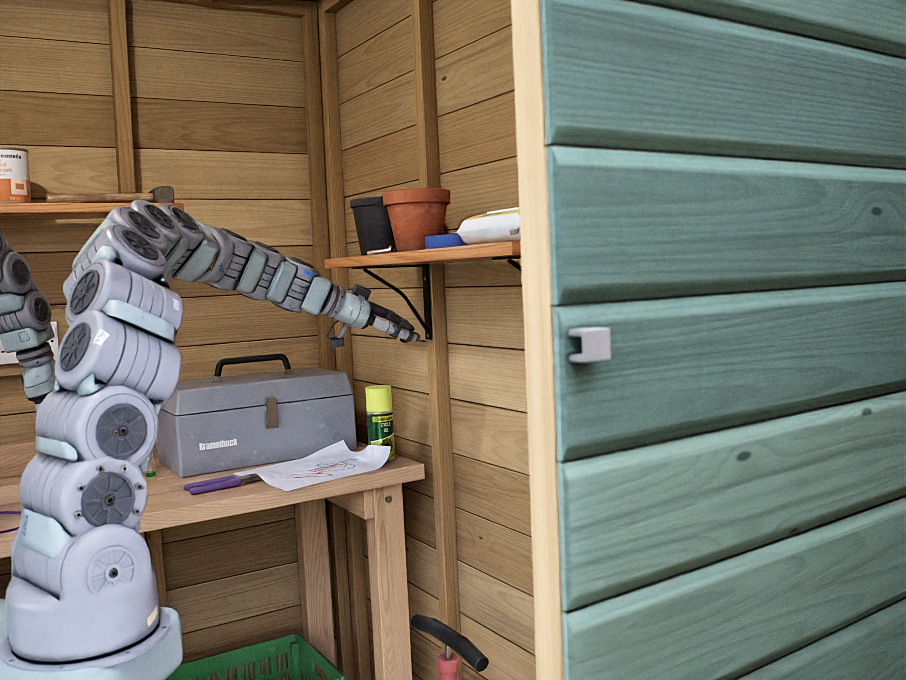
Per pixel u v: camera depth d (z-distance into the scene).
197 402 1.730
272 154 2.124
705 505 0.717
